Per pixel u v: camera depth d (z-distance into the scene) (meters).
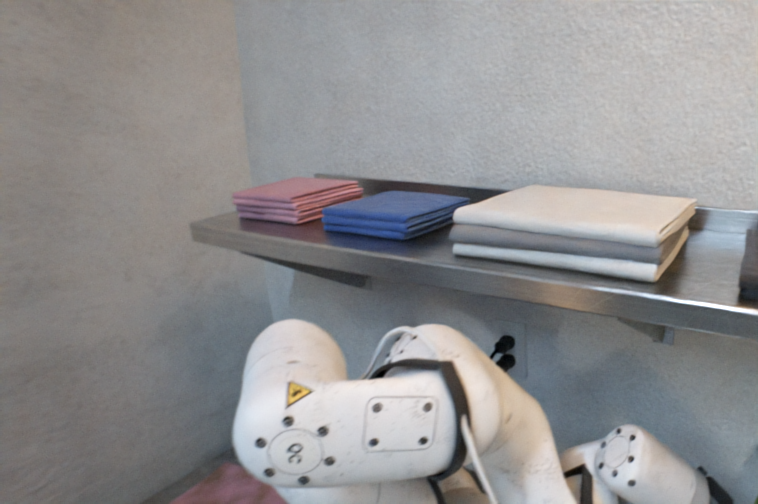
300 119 1.015
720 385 0.843
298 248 0.682
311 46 0.957
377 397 0.343
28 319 0.824
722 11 0.691
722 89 0.719
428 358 0.400
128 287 0.897
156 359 0.950
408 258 0.618
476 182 0.904
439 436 0.365
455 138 0.895
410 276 0.622
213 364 1.065
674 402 0.882
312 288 1.135
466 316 0.995
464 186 0.903
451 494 0.579
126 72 0.868
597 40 0.762
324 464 0.327
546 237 0.574
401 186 0.951
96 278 0.862
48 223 0.819
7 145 0.794
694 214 0.768
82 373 0.873
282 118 1.034
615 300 0.531
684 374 0.861
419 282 0.619
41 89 0.810
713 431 0.870
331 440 0.326
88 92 0.838
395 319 1.065
